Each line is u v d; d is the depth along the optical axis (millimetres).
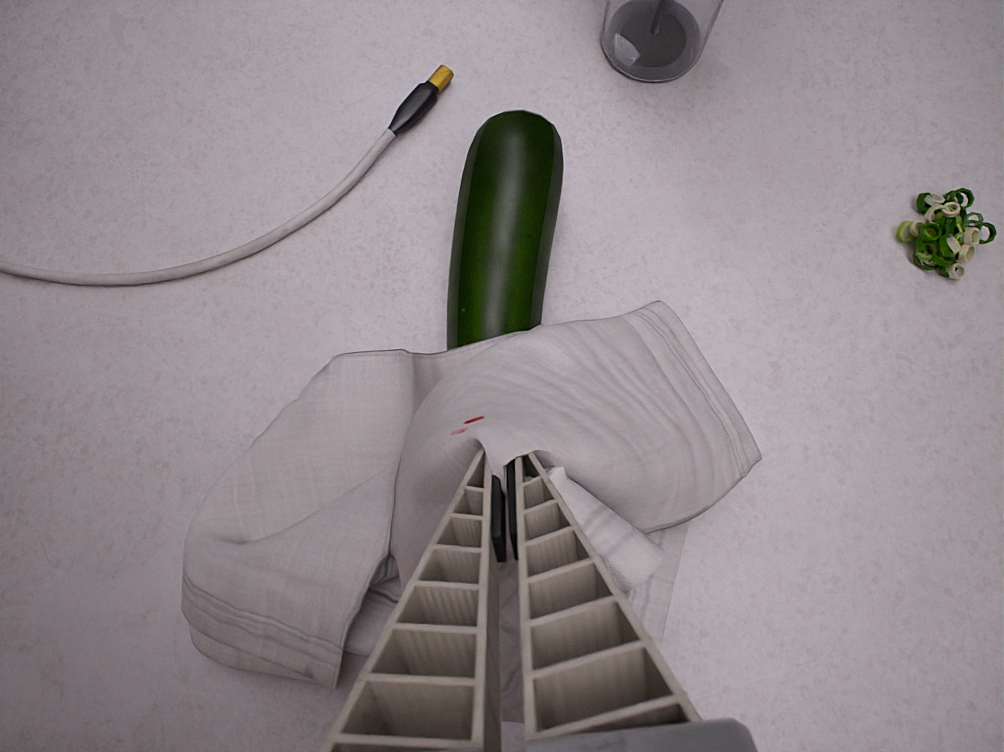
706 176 306
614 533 149
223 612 240
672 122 313
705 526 269
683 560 267
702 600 263
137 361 291
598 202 304
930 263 289
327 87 321
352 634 248
